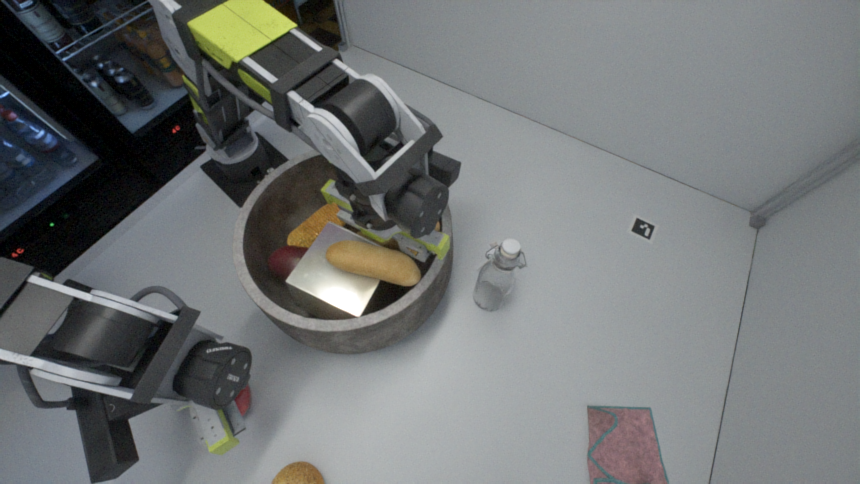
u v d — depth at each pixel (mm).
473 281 660
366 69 931
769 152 642
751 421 506
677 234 718
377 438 538
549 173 783
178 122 1498
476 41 775
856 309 443
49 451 520
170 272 655
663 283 667
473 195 751
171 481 507
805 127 585
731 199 749
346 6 886
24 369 329
